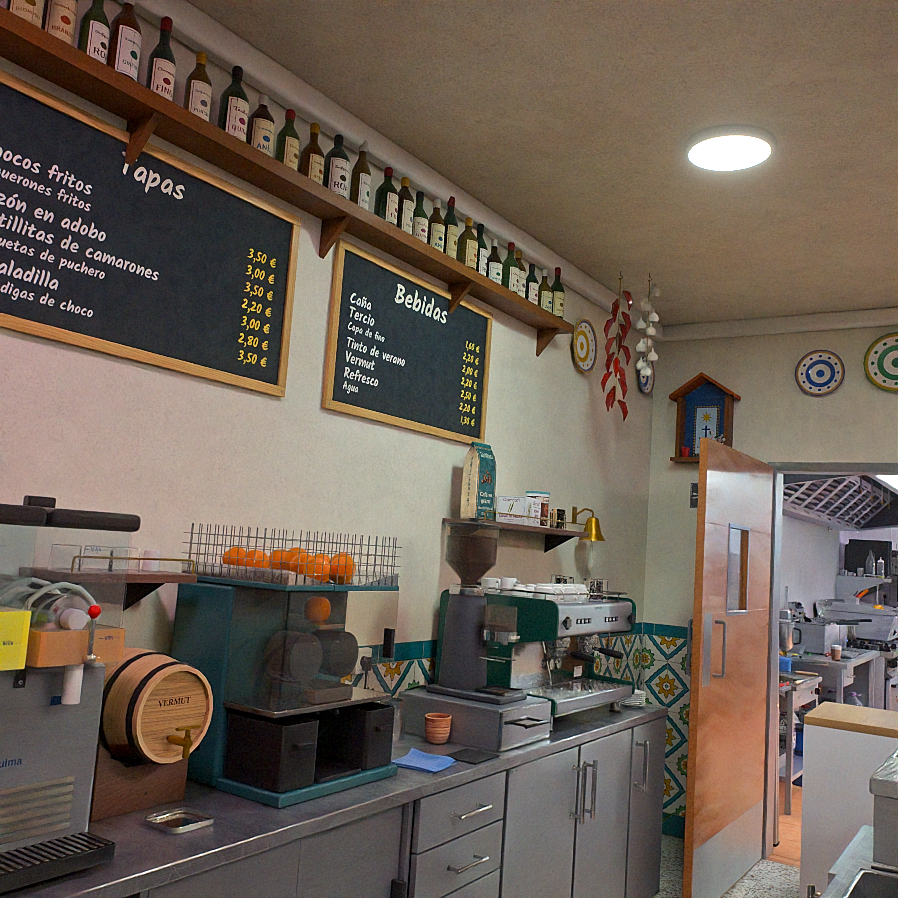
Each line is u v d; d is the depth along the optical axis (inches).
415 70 105.96
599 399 188.75
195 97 94.91
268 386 107.19
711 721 158.33
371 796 88.21
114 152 89.95
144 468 93.29
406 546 131.51
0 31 76.35
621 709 149.22
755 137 113.98
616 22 93.66
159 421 94.89
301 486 112.98
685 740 199.62
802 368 195.24
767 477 190.94
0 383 80.45
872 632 348.32
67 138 85.62
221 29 98.59
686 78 103.54
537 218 150.21
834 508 338.98
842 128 112.61
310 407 114.42
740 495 173.95
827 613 358.58
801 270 166.92
